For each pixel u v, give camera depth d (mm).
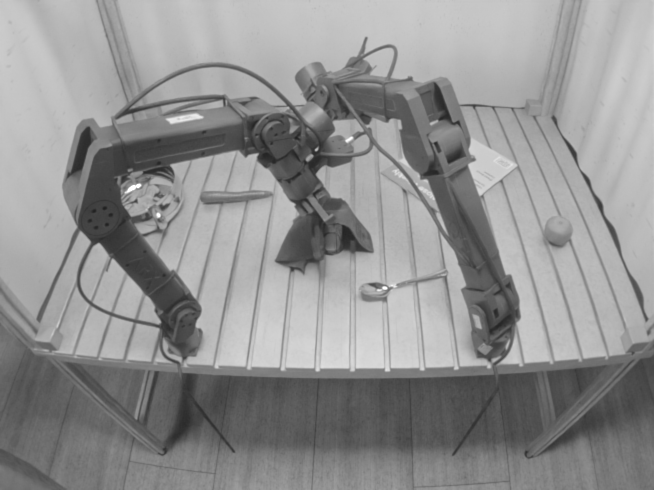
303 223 873
